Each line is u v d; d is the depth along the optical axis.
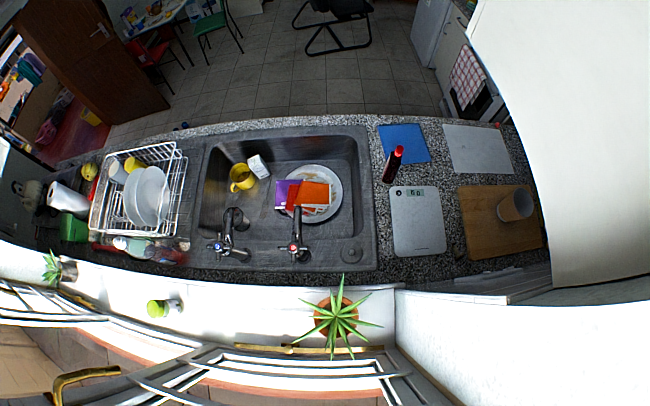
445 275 0.651
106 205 0.763
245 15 2.631
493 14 0.168
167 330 0.461
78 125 2.241
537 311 0.102
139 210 0.561
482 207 0.691
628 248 0.061
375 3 2.654
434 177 0.753
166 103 2.012
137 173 0.614
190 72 2.270
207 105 2.059
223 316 0.476
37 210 0.689
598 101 0.079
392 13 2.546
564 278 0.123
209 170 0.810
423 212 0.698
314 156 0.940
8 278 0.232
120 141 2.013
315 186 0.910
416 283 0.649
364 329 0.462
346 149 0.889
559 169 0.134
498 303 0.147
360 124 0.827
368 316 0.471
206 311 0.480
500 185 0.714
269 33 2.421
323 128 0.821
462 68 1.291
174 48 2.522
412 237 0.675
